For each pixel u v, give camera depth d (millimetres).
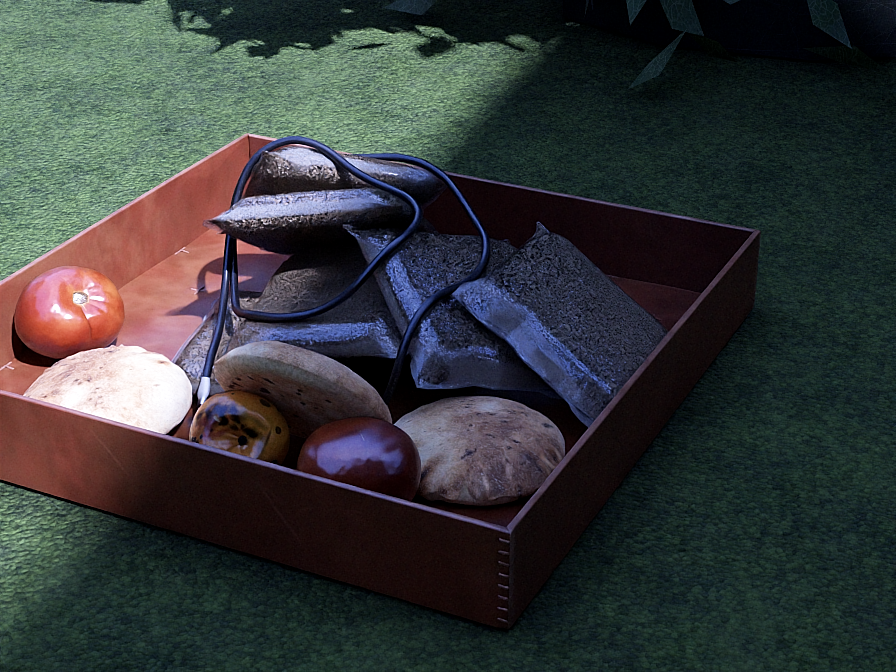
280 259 1742
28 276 1549
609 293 1507
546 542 1245
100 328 1517
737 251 1579
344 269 1521
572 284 1486
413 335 1403
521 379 1448
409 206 1597
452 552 1202
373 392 1324
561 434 1404
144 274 1709
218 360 1349
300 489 1242
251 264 1731
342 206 1458
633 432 1384
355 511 1227
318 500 1238
